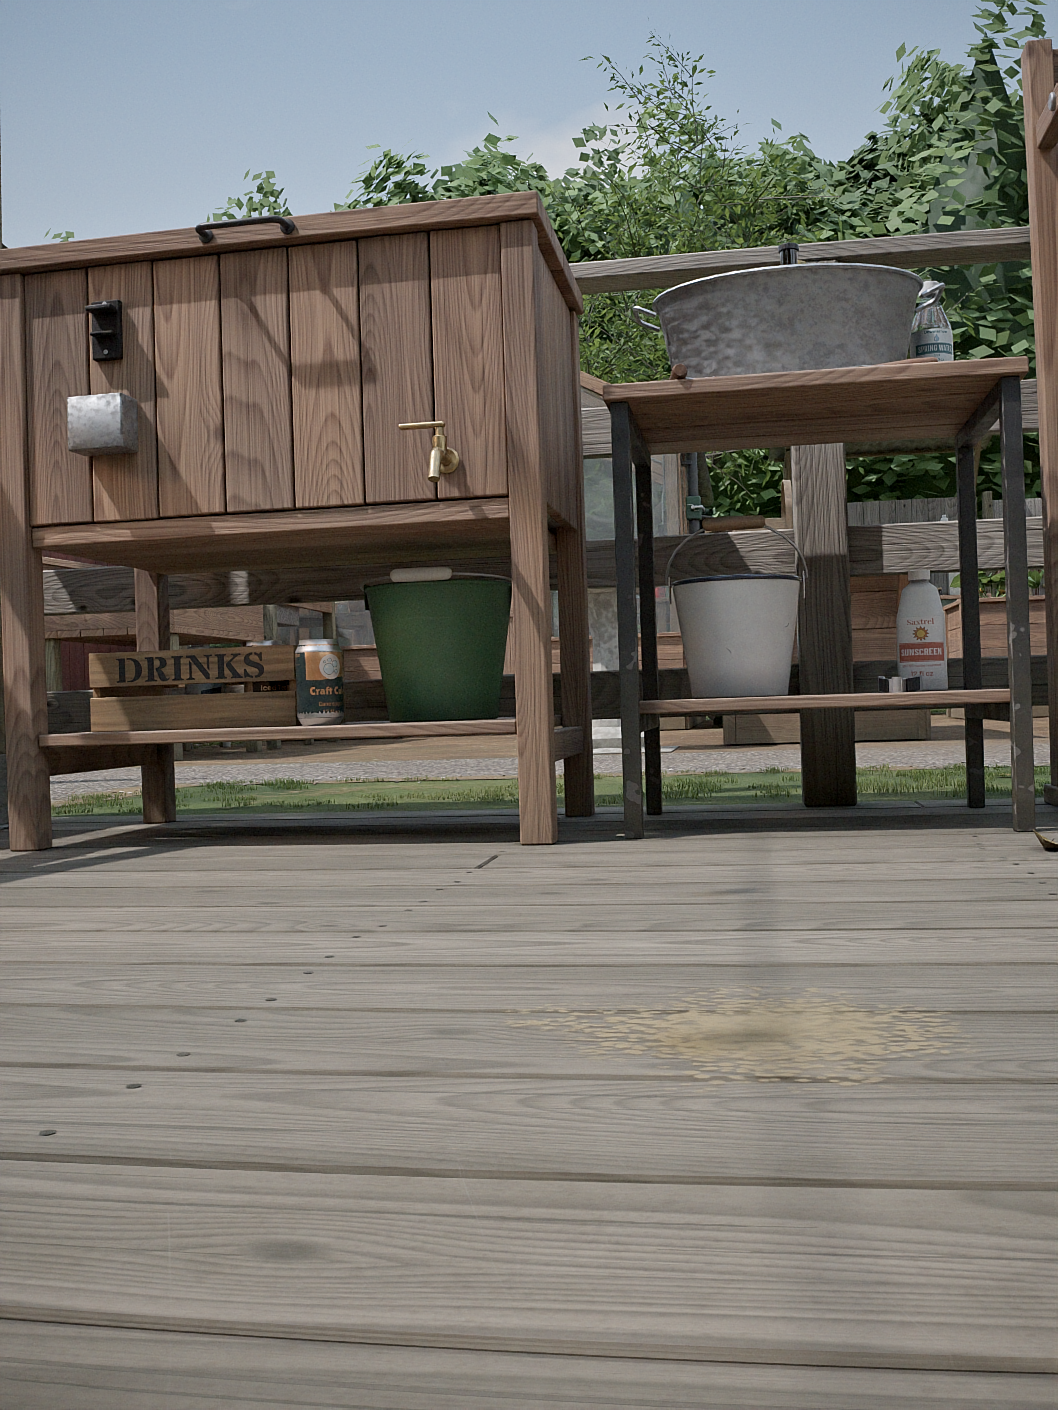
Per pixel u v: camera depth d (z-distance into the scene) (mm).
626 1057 692
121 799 2990
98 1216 490
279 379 1807
